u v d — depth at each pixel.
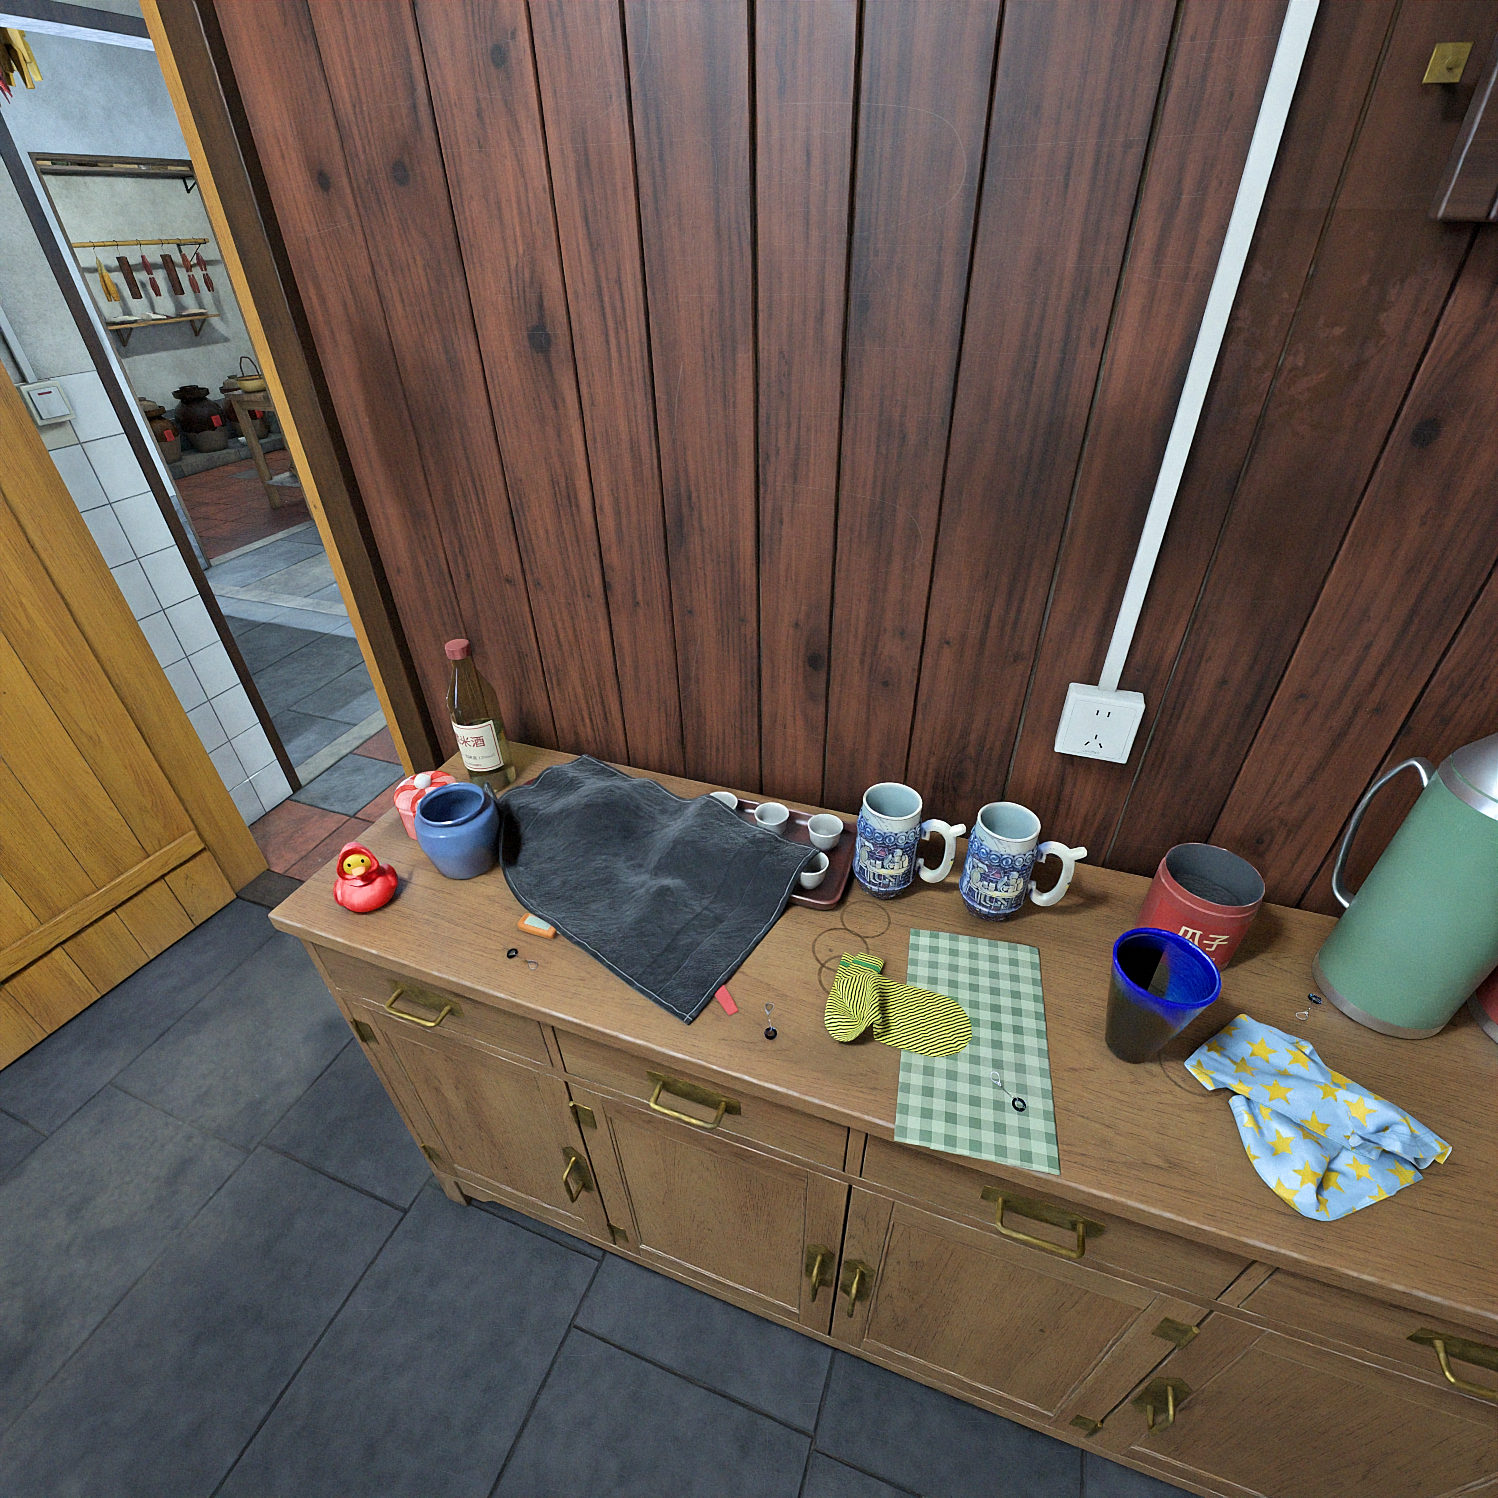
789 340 0.822
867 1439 1.175
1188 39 0.587
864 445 0.857
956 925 0.946
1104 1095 0.755
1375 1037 0.800
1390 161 0.584
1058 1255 0.791
